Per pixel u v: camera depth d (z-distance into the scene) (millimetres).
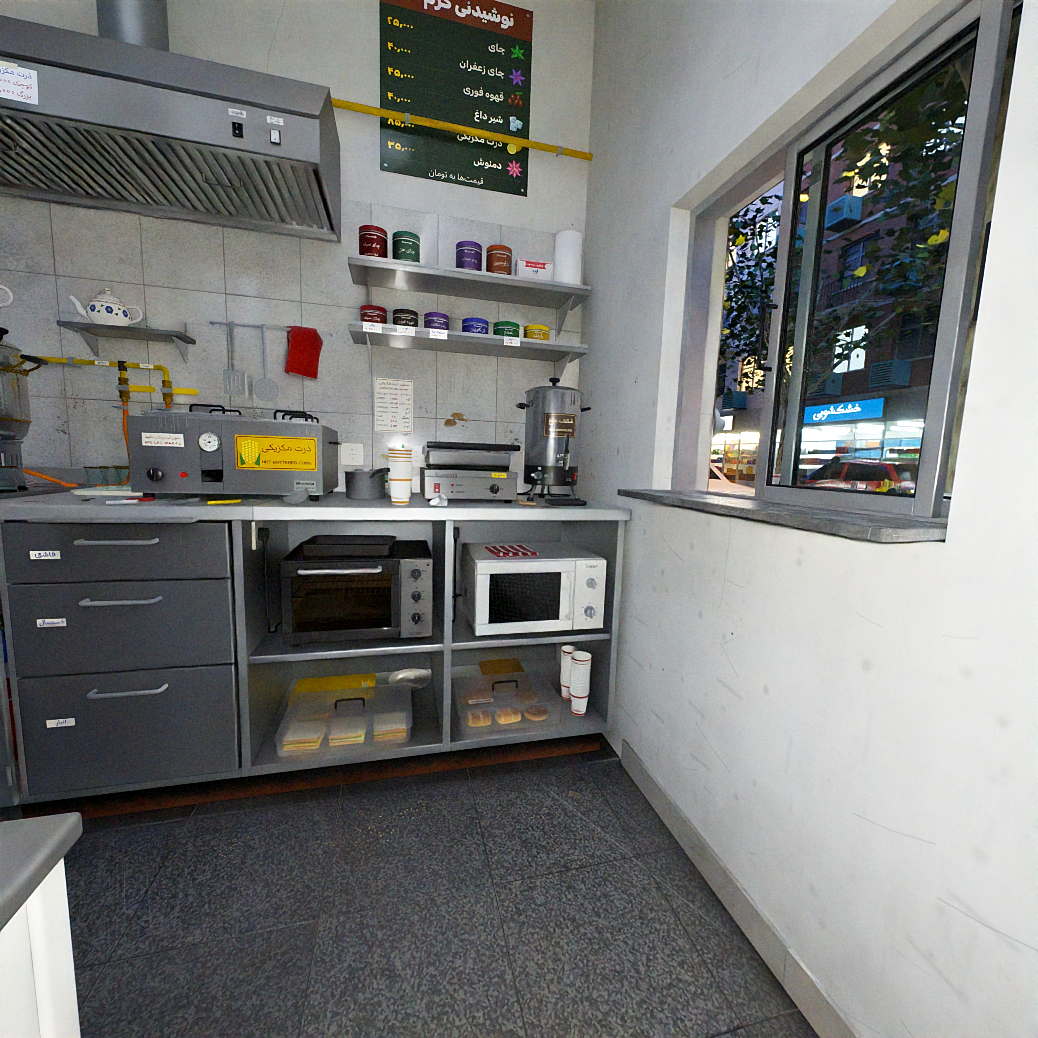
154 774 1312
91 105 1170
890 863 771
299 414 1593
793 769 960
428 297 1906
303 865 1219
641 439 1561
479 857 1262
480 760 1634
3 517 1149
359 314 1849
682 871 1240
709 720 1219
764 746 1036
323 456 1472
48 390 1632
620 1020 904
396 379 1912
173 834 1303
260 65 1672
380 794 1484
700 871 1235
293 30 1683
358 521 1929
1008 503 622
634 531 1607
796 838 953
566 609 1613
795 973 940
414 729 1615
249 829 1329
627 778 1599
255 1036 860
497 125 1889
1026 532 604
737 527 1119
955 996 681
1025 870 605
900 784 756
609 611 1666
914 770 735
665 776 1419
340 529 1915
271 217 1683
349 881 1178
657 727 1463
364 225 1685
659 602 1453
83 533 1198
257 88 1327
